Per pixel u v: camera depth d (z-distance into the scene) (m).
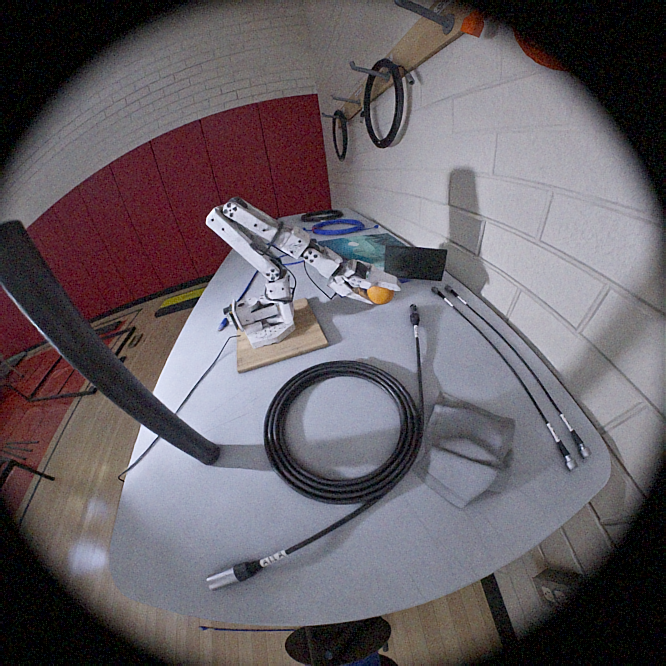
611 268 0.137
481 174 0.325
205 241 2.193
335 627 0.283
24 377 1.661
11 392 1.406
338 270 0.336
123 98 0.895
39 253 0.060
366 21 0.331
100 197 1.444
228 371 0.361
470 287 0.493
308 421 0.276
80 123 0.861
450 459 0.195
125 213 1.683
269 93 1.283
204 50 0.833
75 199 1.320
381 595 0.112
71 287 1.985
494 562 0.108
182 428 0.188
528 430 0.201
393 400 0.277
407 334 0.375
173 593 0.107
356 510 0.181
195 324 0.493
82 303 2.208
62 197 1.228
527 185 0.232
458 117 0.298
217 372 0.361
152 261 2.173
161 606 0.093
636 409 0.112
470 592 0.352
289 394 0.301
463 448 0.200
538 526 0.115
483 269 0.427
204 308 0.548
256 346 0.381
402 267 0.507
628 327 0.125
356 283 0.337
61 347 0.081
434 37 0.194
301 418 0.280
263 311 0.369
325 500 0.189
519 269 0.318
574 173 0.143
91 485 0.707
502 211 0.314
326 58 0.805
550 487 0.139
